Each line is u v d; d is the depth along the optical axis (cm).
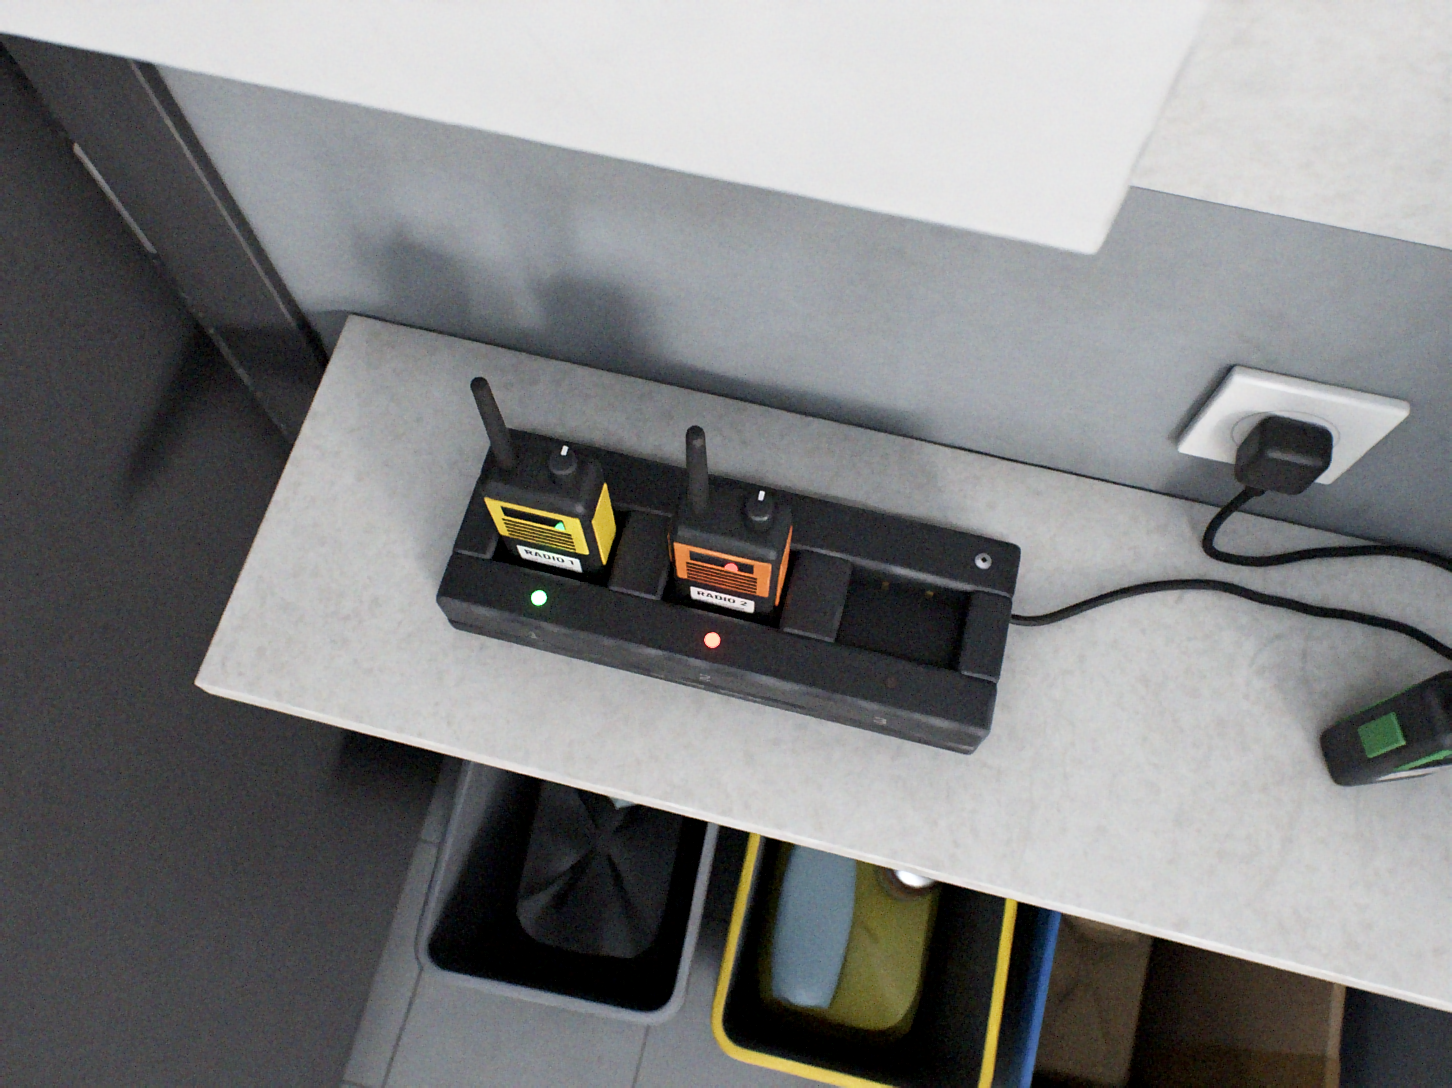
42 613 72.8
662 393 75.3
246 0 29.9
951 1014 123.7
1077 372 63.4
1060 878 64.6
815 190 31.1
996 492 72.8
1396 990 62.5
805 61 27.1
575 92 30.0
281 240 71.6
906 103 27.5
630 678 68.7
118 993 91.6
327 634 69.7
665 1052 153.2
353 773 131.9
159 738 89.5
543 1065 152.7
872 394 70.8
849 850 65.2
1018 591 70.5
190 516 87.1
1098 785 66.4
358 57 30.8
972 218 30.6
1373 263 50.6
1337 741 64.8
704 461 53.3
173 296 79.2
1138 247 53.3
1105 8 23.8
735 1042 109.8
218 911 105.8
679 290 65.7
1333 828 65.5
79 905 83.6
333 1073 147.5
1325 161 46.2
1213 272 53.6
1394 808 65.8
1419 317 52.9
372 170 62.6
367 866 143.4
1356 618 69.2
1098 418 67.0
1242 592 69.8
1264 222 49.9
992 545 66.2
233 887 107.7
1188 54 24.4
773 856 161.3
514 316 73.0
